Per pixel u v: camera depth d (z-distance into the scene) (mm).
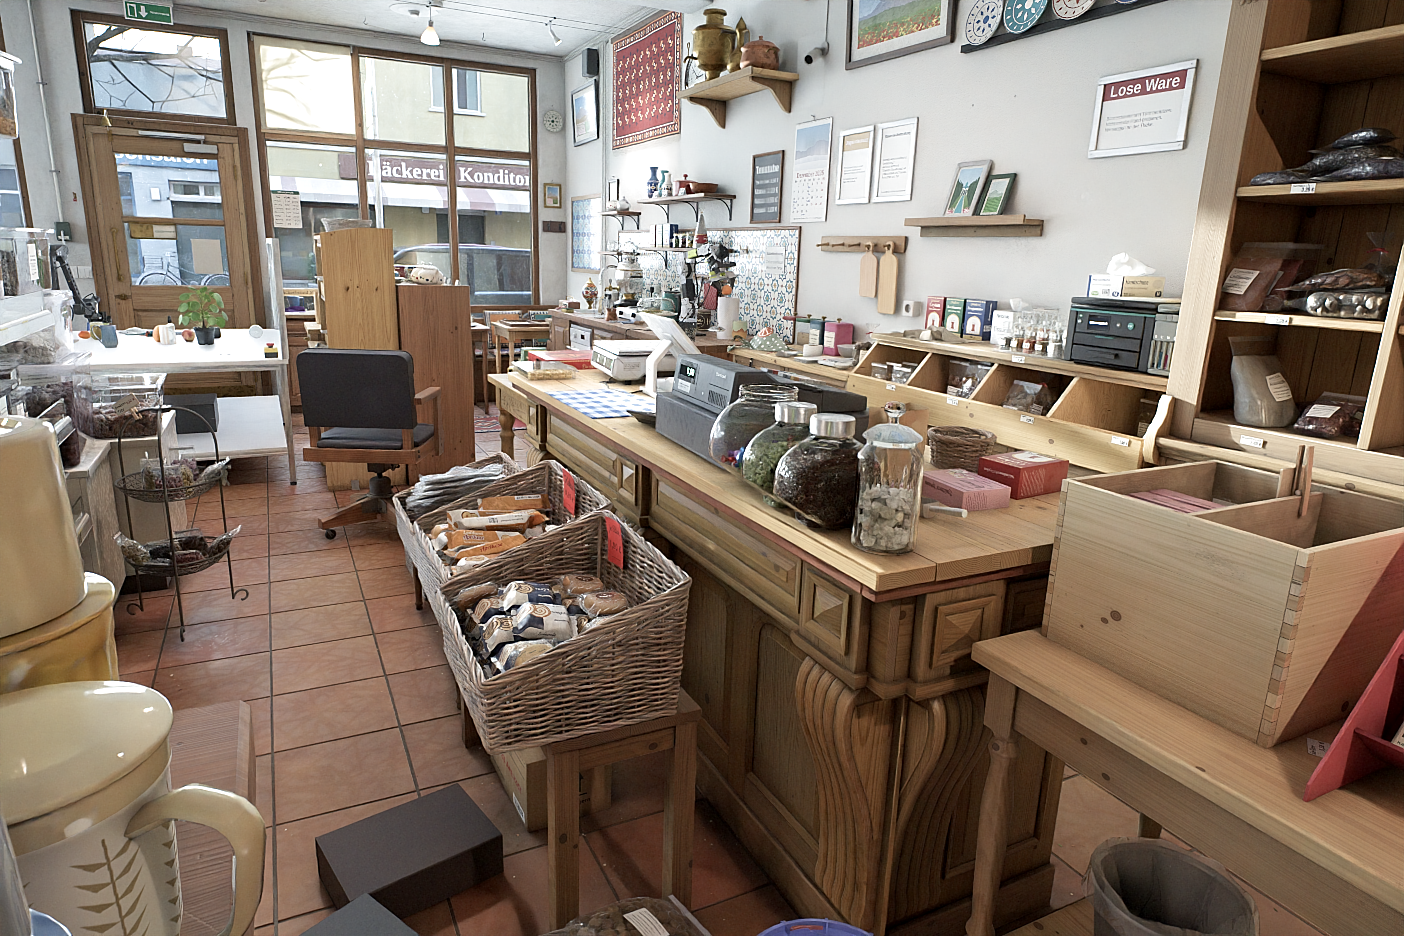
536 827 2038
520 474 2332
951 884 1706
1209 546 1115
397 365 3729
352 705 2565
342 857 1790
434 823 1904
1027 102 3137
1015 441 2720
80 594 343
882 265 3879
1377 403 1846
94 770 253
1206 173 2133
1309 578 1021
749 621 1915
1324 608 1055
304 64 6782
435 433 4119
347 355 3711
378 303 4650
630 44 6291
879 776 1486
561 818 1550
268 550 3829
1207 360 2184
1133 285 2557
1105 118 2851
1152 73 2682
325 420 3812
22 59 5988
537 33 6793
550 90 7652
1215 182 2115
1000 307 3334
